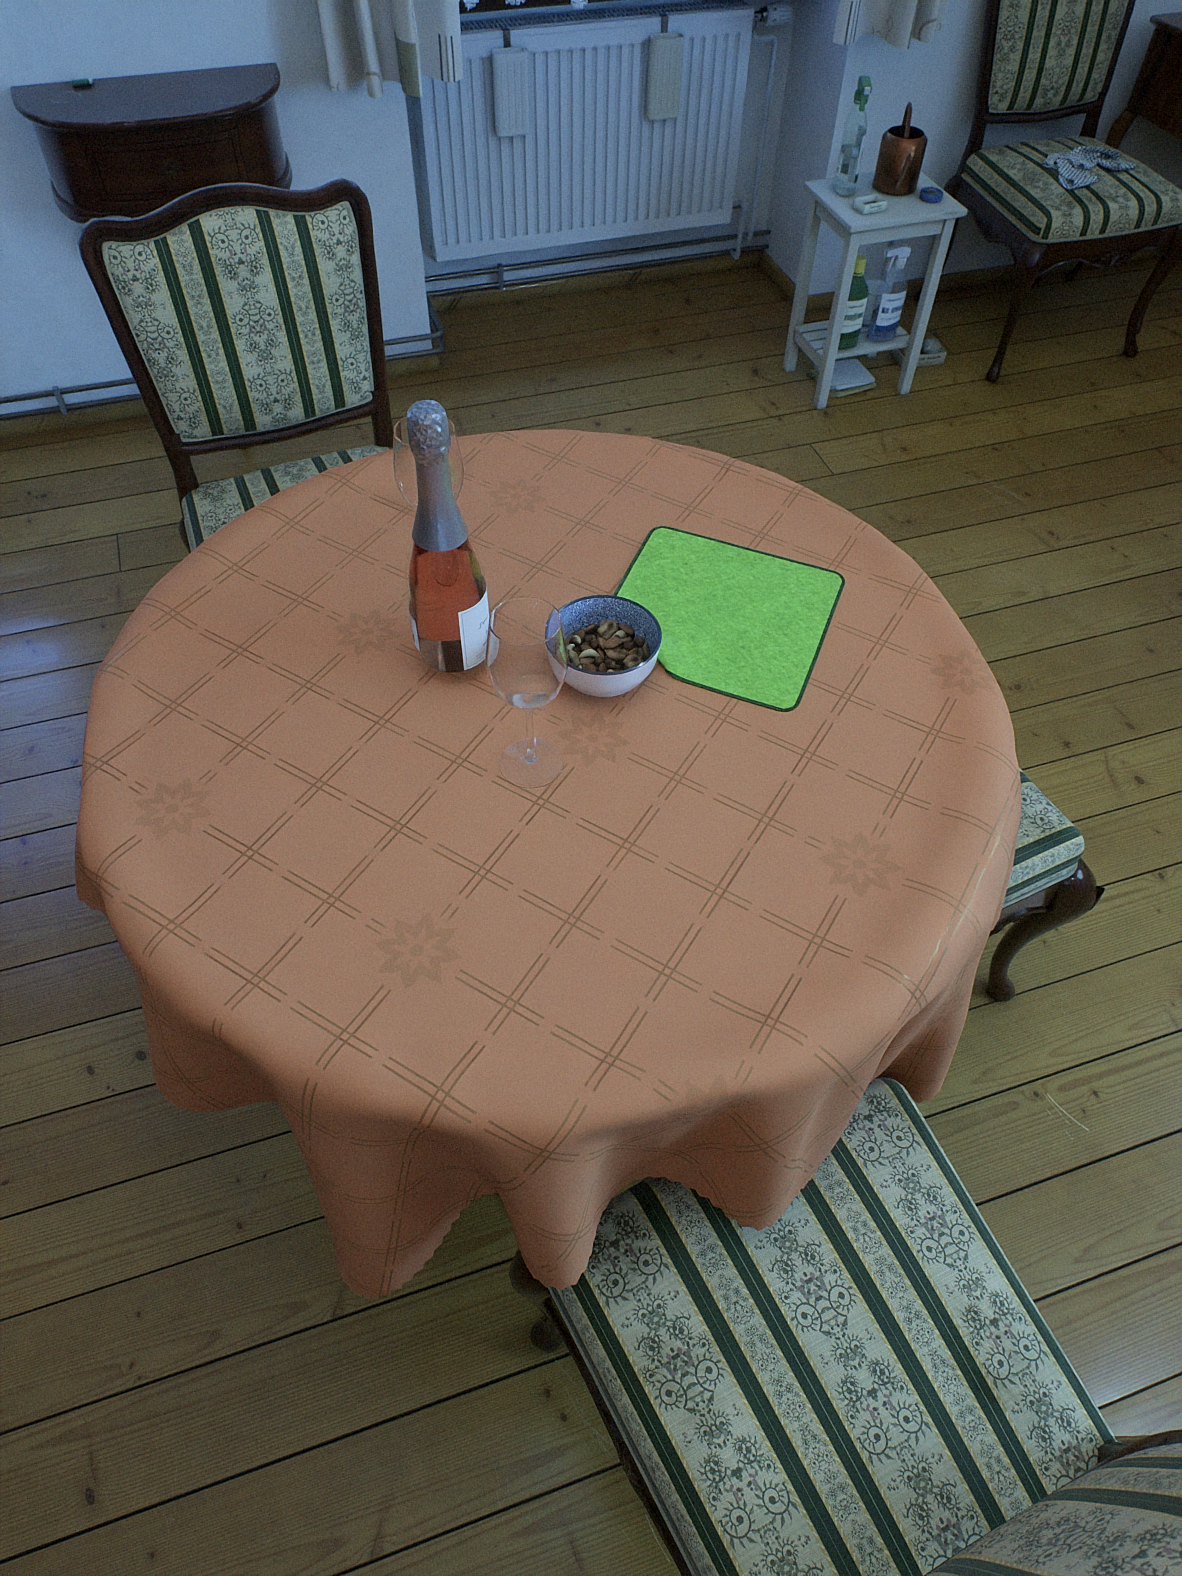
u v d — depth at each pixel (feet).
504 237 10.038
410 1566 4.396
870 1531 3.243
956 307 10.998
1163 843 6.776
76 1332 4.912
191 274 5.664
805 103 9.970
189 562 4.417
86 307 8.744
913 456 9.344
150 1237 5.177
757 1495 3.292
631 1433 3.495
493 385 9.918
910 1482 3.311
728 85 9.655
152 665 4.064
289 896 3.444
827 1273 3.681
